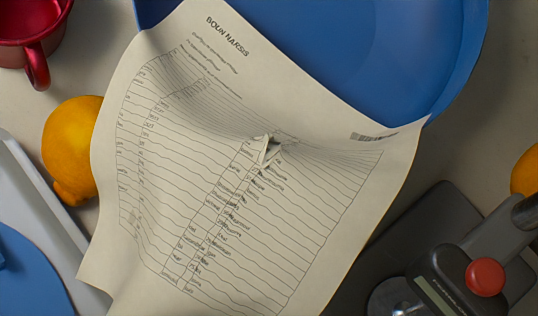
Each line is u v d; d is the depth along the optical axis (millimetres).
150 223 809
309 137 892
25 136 941
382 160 848
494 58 994
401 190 952
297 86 918
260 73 919
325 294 789
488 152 968
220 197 800
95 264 883
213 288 781
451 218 925
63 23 926
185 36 923
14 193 924
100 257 883
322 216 803
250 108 898
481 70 990
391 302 893
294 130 894
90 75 961
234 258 788
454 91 894
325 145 883
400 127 907
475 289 714
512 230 823
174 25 925
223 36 926
